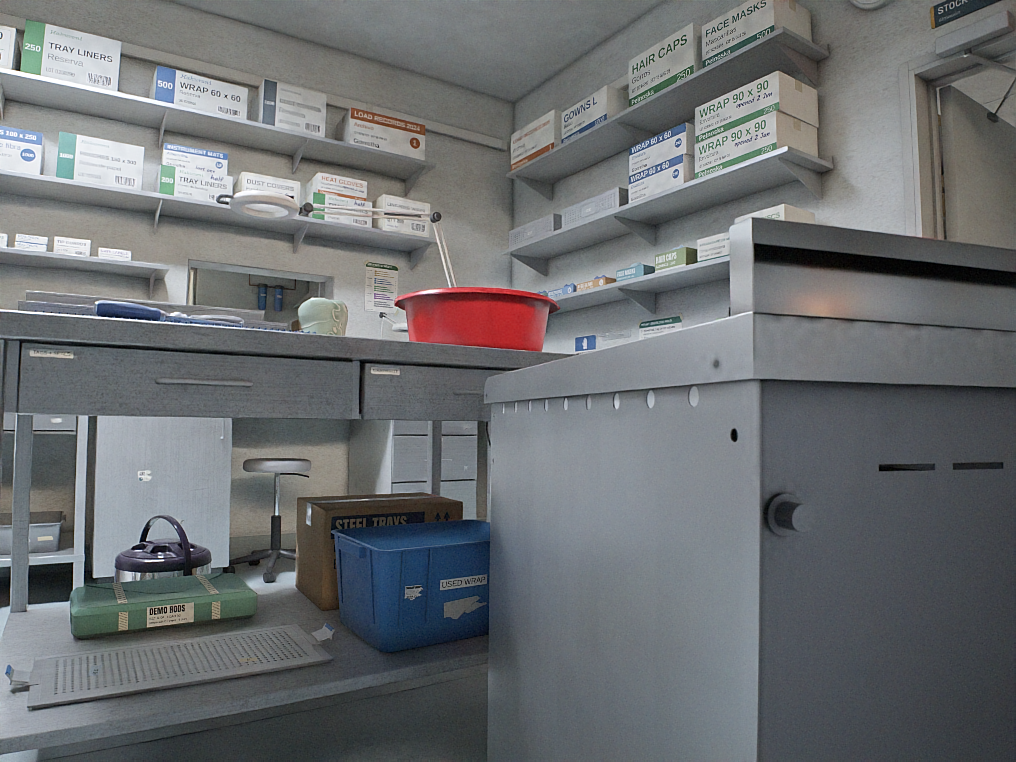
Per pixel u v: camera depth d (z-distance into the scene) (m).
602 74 3.952
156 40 3.509
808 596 0.519
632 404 0.684
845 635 0.527
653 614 0.627
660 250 3.508
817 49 2.678
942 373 0.527
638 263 3.425
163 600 1.529
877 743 0.531
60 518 3.065
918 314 0.559
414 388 1.336
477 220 4.558
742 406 0.502
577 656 0.809
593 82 4.020
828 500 0.528
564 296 3.715
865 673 0.530
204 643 1.414
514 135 4.175
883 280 0.551
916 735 0.541
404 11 3.666
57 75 3.006
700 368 0.550
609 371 0.727
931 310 0.563
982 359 0.539
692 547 0.565
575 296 3.650
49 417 2.646
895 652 0.539
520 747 1.026
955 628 0.557
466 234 4.508
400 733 1.641
